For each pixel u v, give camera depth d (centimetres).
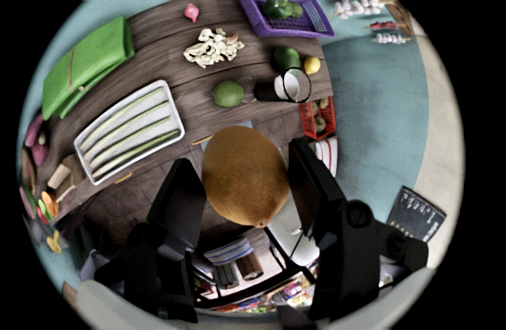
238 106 34.5
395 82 45.7
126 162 28.0
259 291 82.9
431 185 30.0
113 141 25.9
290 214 36.9
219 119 34.1
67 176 17.4
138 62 22.2
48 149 12.4
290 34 28.9
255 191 5.6
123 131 26.3
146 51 21.9
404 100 44.6
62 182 16.5
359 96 87.3
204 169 7.2
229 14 24.1
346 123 116.1
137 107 26.0
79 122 19.6
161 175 109.4
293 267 94.4
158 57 23.7
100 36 9.1
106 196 94.0
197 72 28.5
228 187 5.8
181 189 5.9
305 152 5.3
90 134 21.2
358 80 79.7
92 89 18.8
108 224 101.1
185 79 28.2
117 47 12.9
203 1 20.0
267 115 123.0
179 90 28.6
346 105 106.5
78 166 22.0
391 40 23.8
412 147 49.4
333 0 19.6
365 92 79.1
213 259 139.5
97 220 94.1
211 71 29.4
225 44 25.4
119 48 13.2
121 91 23.2
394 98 53.5
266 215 5.5
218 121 34.2
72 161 19.5
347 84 93.3
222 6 22.3
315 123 129.5
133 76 23.1
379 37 30.9
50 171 15.3
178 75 27.2
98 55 11.2
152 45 21.8
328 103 124.4
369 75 66.4
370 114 84.0
